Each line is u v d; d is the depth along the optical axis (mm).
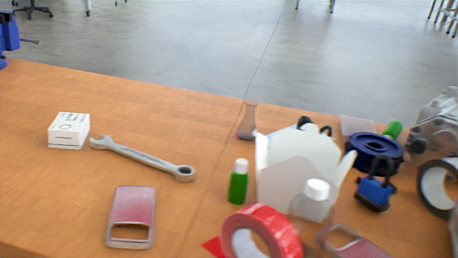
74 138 893
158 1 7780
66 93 1182
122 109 1108
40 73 1313
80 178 808
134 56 4648
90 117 1052
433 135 861
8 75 1281
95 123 1024
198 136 995
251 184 826
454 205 712
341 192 821
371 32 6471
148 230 686
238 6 7806
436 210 769
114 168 847
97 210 725
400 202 802
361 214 761
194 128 1032
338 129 1078
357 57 5147
